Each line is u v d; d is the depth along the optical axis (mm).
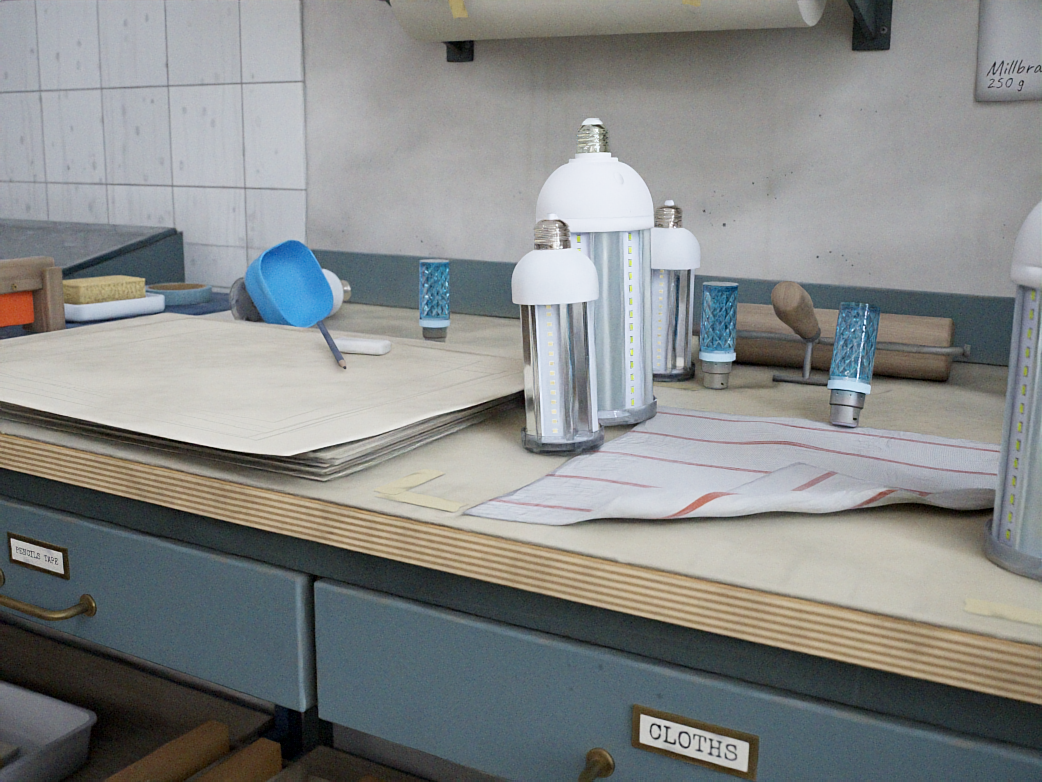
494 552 629
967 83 1149
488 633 661
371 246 1564
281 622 745
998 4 1119
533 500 684
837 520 657
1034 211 563
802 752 574
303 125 1579
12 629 2001
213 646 783
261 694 767
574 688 638
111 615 833
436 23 1246
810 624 543
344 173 1565
